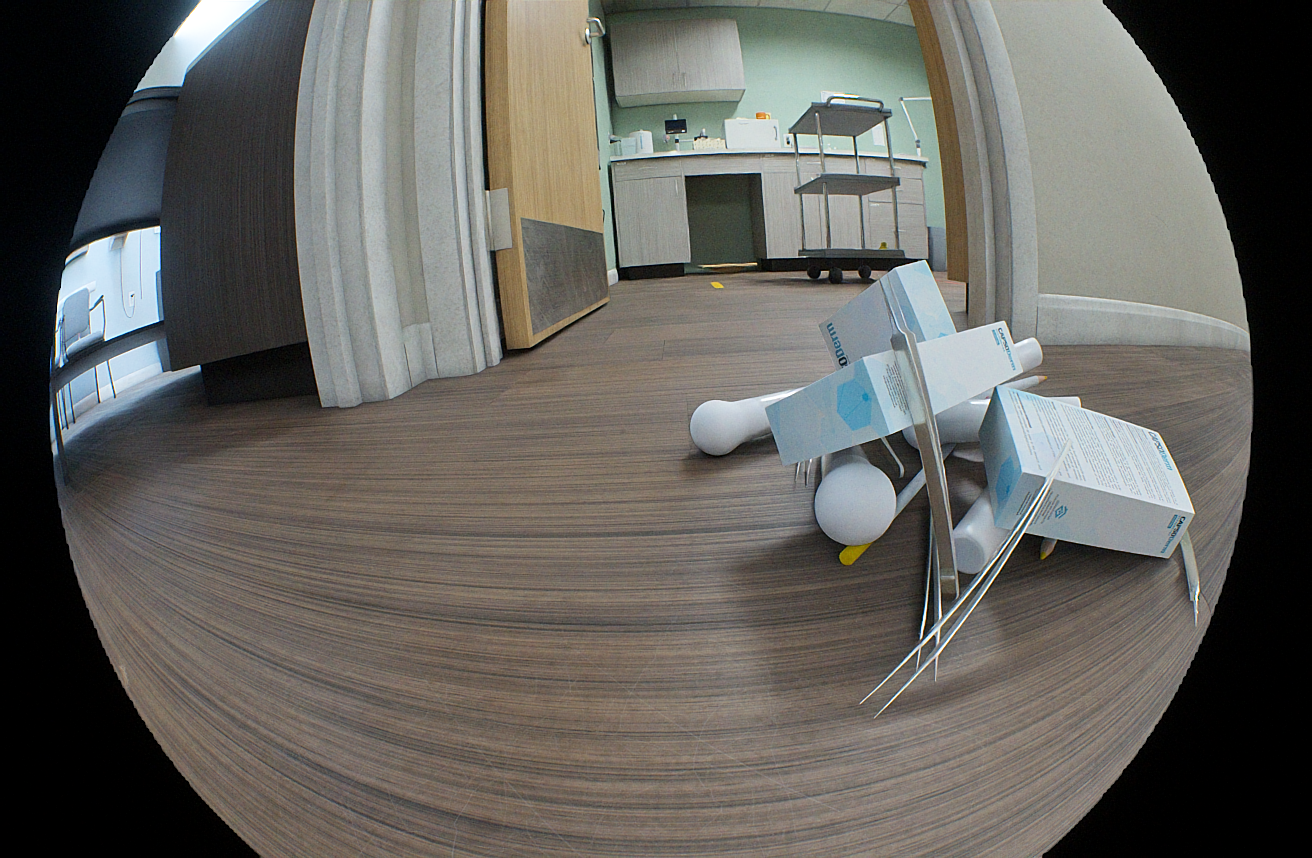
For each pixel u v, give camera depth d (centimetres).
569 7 111.1
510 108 73.9
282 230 58.7
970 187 69.7
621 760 12.9
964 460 31.1
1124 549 15.3
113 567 16.8
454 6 56.2
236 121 52.3
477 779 11.8
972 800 8.2
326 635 18.1
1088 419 20.0
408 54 59.0
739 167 309.7
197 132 52.0
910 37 308.0
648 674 16.9
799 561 23.1
